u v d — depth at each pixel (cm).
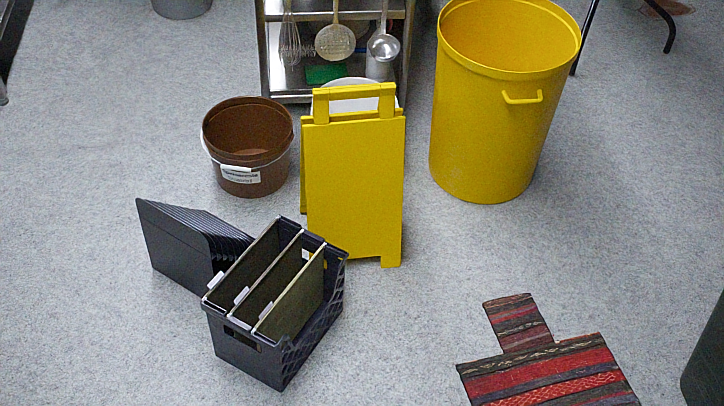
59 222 232.7
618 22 319.2
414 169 254.7
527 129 221.0
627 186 253.4
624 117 277.5
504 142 223.2
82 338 205.4
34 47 291.1
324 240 199.5
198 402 194.1
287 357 188.7
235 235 213.2
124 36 298.3
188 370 200.2
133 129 262.3
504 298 218.6
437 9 320.2
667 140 269.9
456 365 203.7
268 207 240.4
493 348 208.6
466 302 218.7
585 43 307.9
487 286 222.9
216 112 242.1
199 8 307.1
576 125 273.3
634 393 200.3
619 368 205.2
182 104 272.2
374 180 207.1
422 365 204.1
